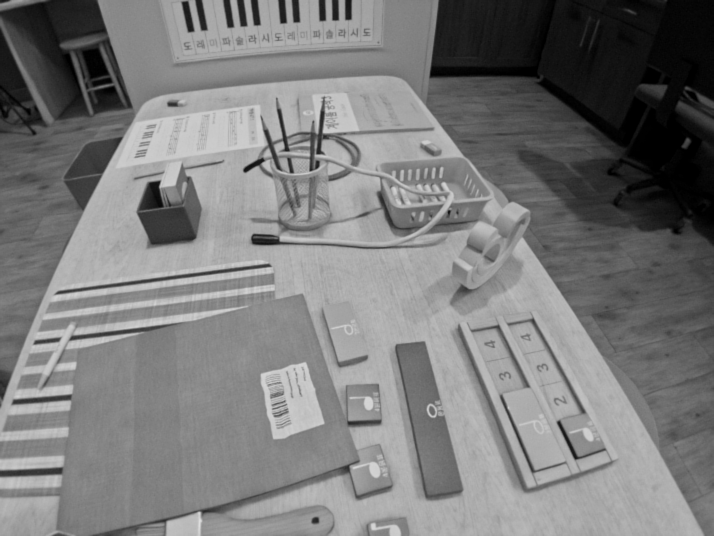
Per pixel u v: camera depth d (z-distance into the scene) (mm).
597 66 1953
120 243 545
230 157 711
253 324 441
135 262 517
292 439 345
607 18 1798
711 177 1774
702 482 780
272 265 515
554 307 467
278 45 941
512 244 486
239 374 395
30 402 366
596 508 306
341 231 564
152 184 552
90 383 381
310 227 561
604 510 304
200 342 422
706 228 1467
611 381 394
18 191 1624
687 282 1245
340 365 410
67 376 391
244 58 951
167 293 477
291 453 336
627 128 1894
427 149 724
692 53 1073
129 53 878
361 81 987
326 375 397
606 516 300
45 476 315
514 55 2500
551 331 442
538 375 396
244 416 361
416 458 344
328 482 329
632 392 621
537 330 436
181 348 416
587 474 328
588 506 308
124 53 875
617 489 316
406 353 411
